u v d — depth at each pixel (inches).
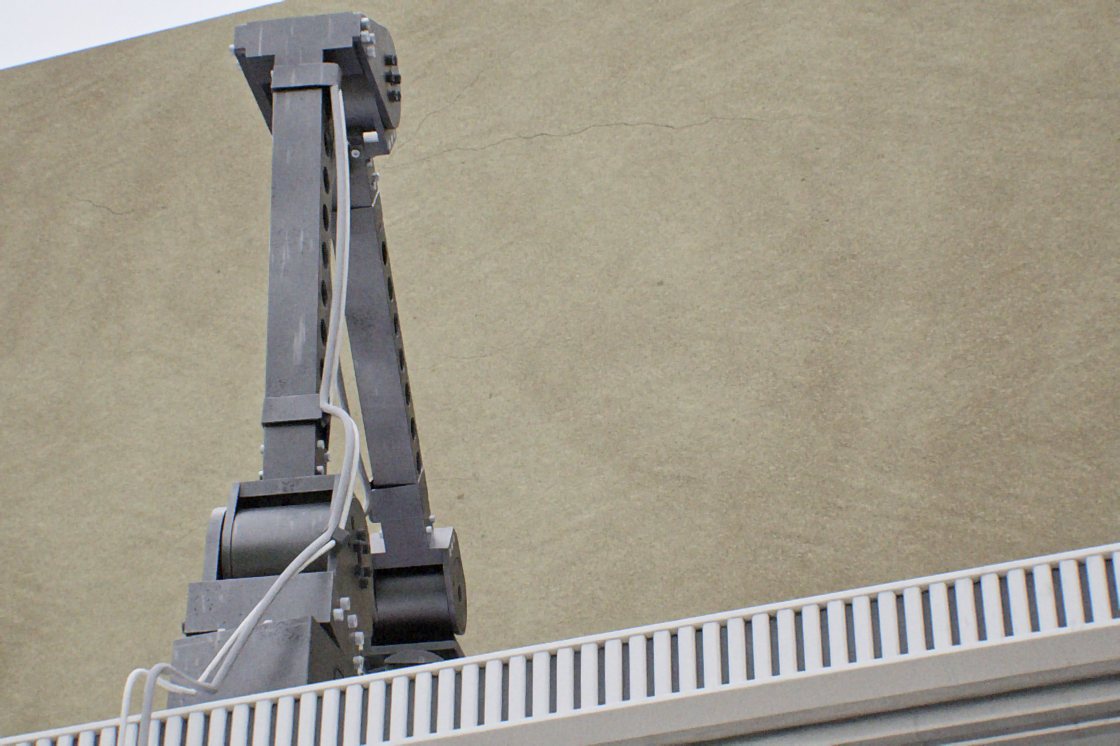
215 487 134.49
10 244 149.53
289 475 63.42
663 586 122.43
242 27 69.24
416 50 147.96
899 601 51.07
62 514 136.75
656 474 126.17
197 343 140.57
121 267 145.65
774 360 127.78
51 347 143.86
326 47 68.59
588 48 143.76
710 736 52.81
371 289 74.31
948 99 133.60
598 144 139.50
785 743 51.81
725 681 51.32
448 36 147.78
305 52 68.61
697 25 142.13
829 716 52.20
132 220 147.48
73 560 134.74
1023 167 129.62
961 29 135.98
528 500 127.72
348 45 68.52
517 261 136.65
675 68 140.85
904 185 131.36
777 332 128.69
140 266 145.22
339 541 60.32
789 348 127.90
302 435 63.83
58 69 156.77
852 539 120.61
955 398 123.19
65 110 154.50
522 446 129.70
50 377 142.60
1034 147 130.11
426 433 132.10
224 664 57.06
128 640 130.66
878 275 128.70
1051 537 117.37
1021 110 131.69
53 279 146.81
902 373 124.95
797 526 121.96
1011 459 120.33
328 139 68.39
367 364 75.21
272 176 67.13
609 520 125.53
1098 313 123.34
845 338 127.18
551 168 139.60
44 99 155.65
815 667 50.71
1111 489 117.78
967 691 51.53
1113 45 132.18
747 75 138.91
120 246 146.61
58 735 55.66
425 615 77.65
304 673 57.71
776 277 130.64
